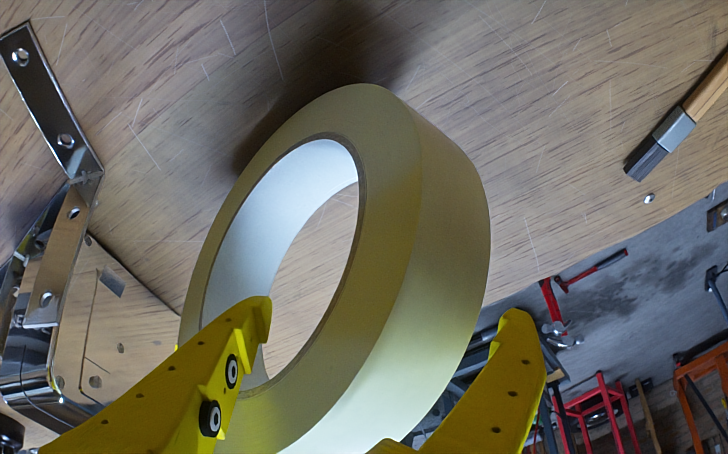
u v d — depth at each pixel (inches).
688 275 82.68
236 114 6.67
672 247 74.22
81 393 6.36
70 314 6.79
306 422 3.76
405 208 4.02
